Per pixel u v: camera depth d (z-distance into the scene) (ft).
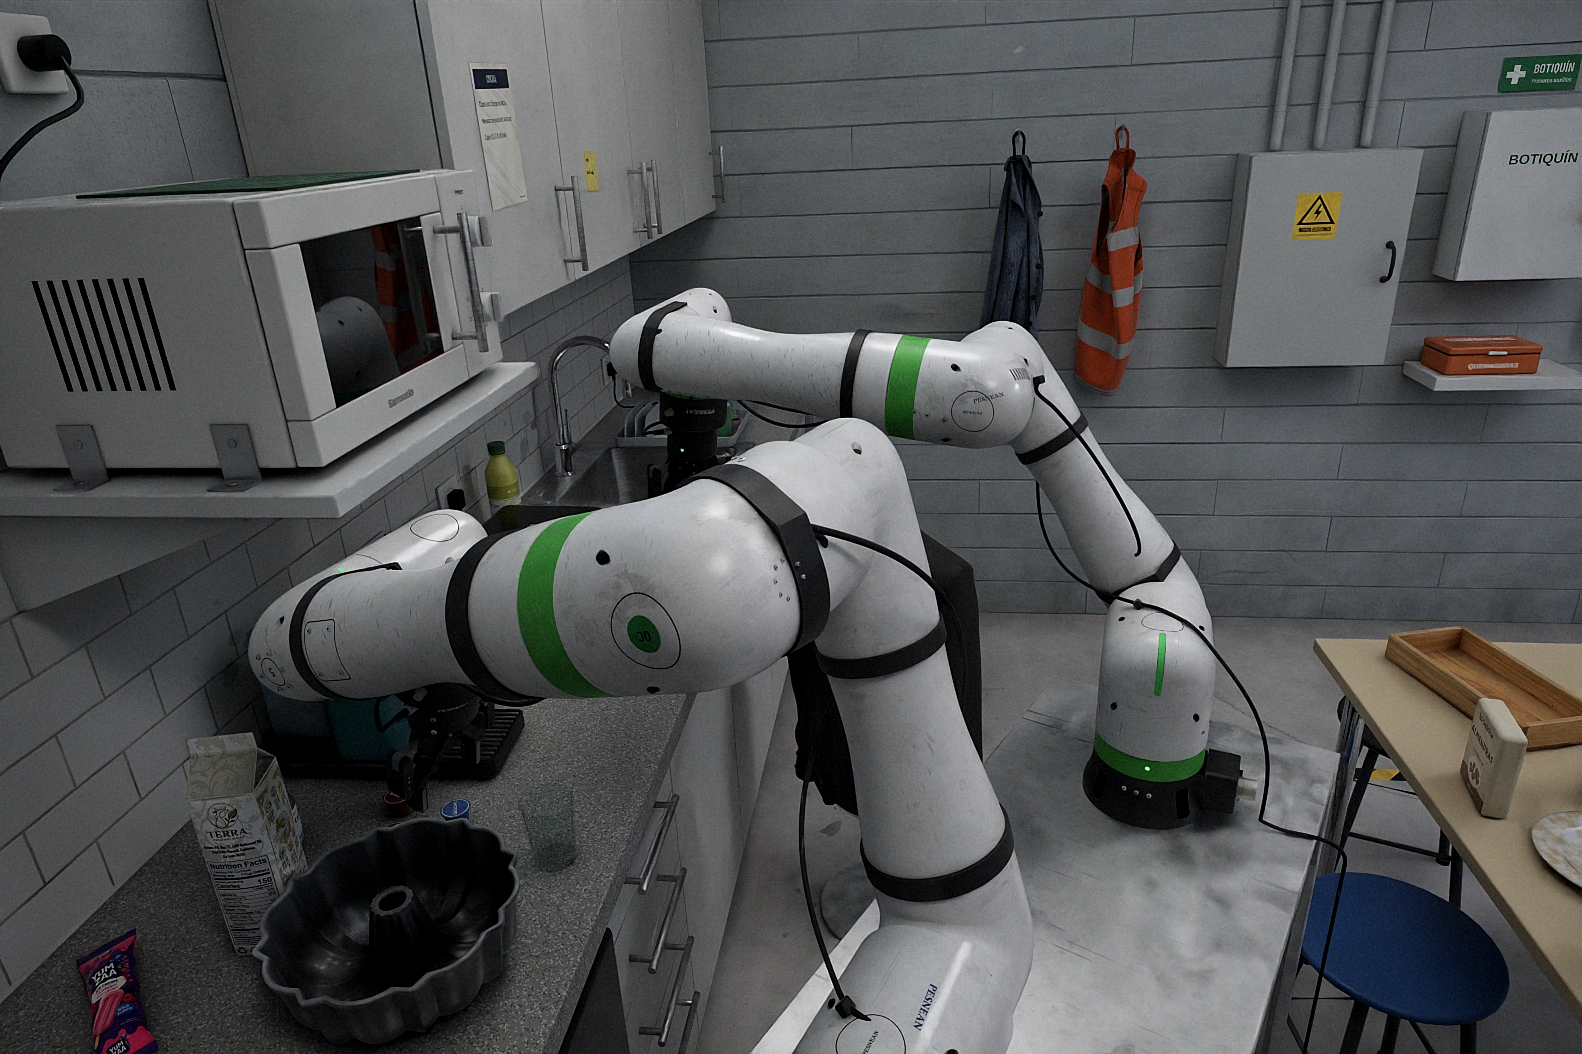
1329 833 6.560
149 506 3.202
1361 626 11.312
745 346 4.015
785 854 8.261
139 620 4.101
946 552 6.273
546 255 5.790
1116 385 10.365
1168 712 3.889
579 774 4.550
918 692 2.461
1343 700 7.430
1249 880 3.784
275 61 4.560
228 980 3.528
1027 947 2.679
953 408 3.726
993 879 2.577
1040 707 4.923
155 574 4.185
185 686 4.360
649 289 11.001
